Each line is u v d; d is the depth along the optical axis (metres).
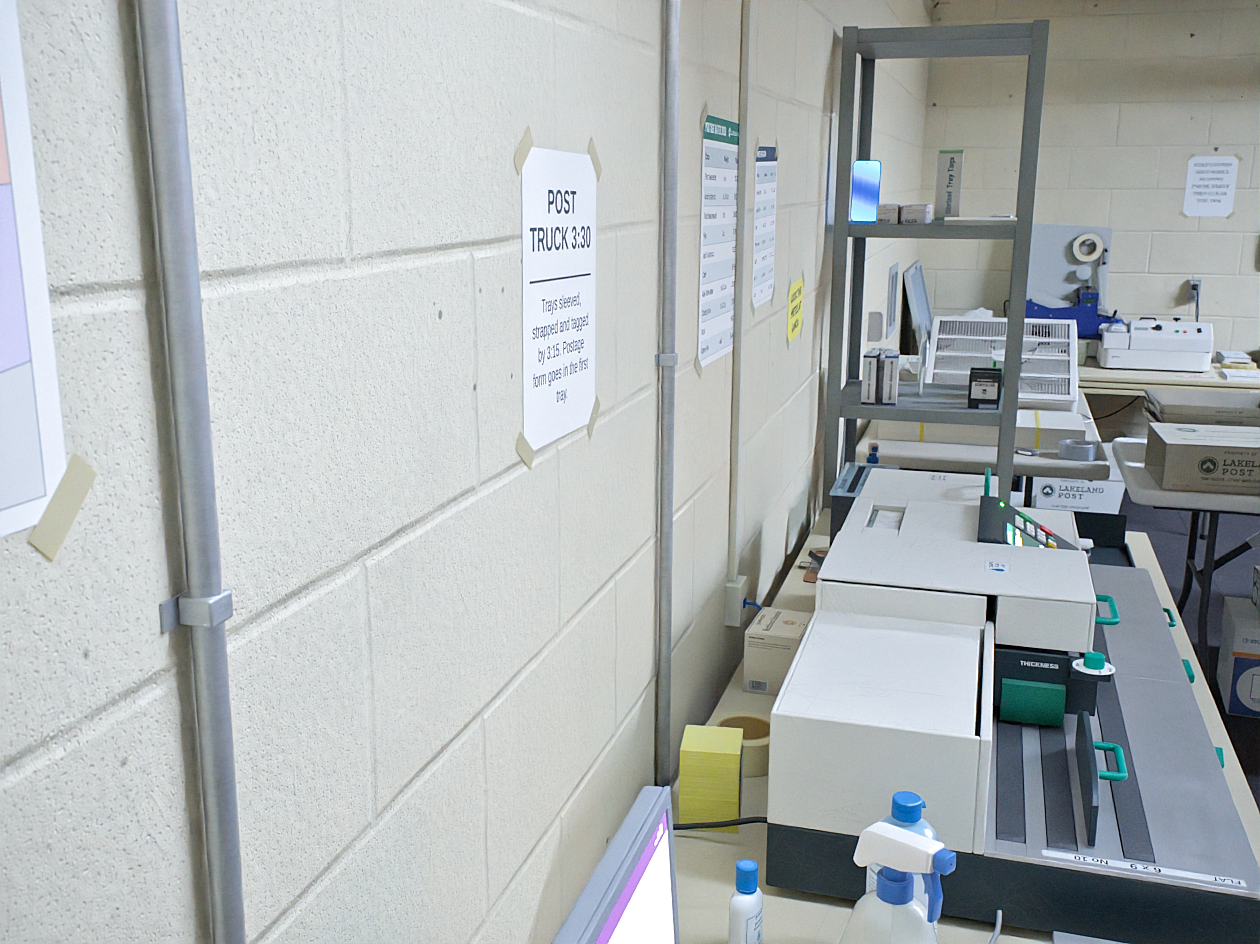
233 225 0.703
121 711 0.640
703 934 1.393
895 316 5.338
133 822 0.656
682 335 1.734
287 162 0.751
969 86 6.299
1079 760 1.550
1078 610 1.657
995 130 6.310
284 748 0.794
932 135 6.397
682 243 1.698
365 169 0.843
